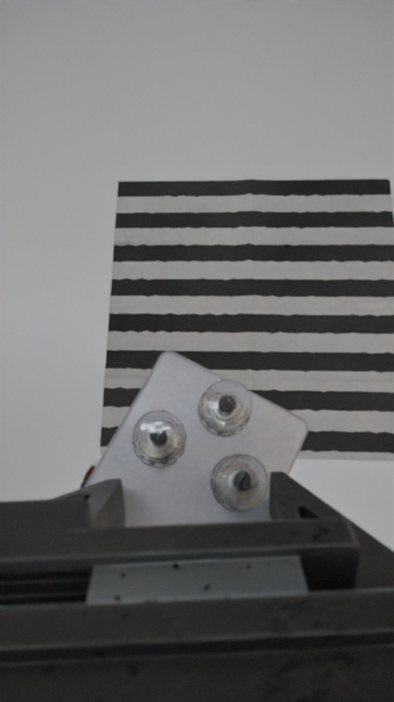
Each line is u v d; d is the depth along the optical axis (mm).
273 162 526
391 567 115
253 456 165
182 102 550
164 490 159
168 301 491
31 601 96
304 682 73
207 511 158
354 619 78
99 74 565
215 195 519
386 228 499
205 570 90
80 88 562
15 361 486
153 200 521
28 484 456
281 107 542
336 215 506
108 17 585
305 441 452
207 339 481
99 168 535
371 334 474
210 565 91
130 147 539
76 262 509
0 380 482
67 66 570
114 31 579
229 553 91
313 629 76
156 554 91
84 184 531
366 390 461
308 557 92
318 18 569
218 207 515
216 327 483
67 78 566
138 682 74
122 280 500
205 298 491
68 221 521
